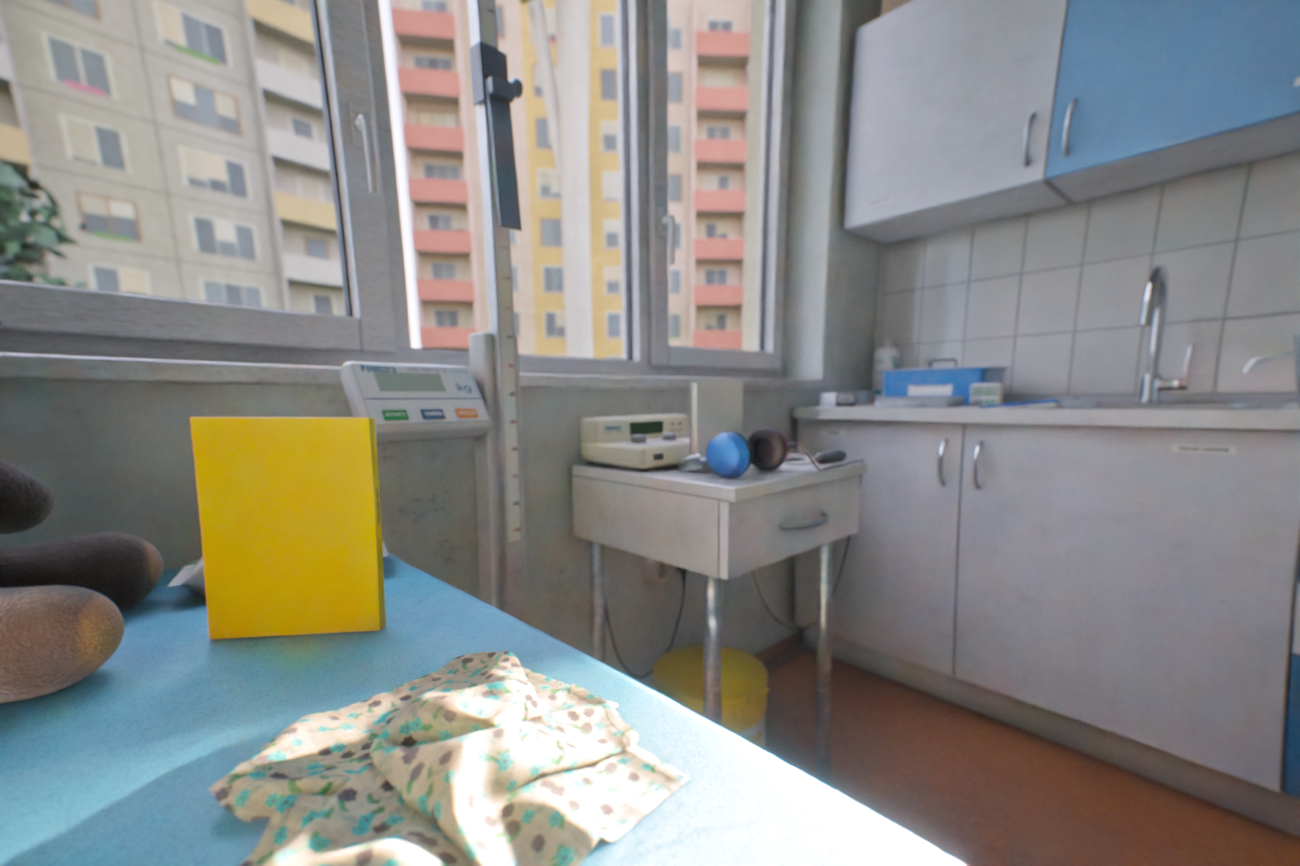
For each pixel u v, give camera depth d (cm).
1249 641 125.0
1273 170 158.0
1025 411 144.1
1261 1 136.0
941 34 177.5
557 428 126.7
